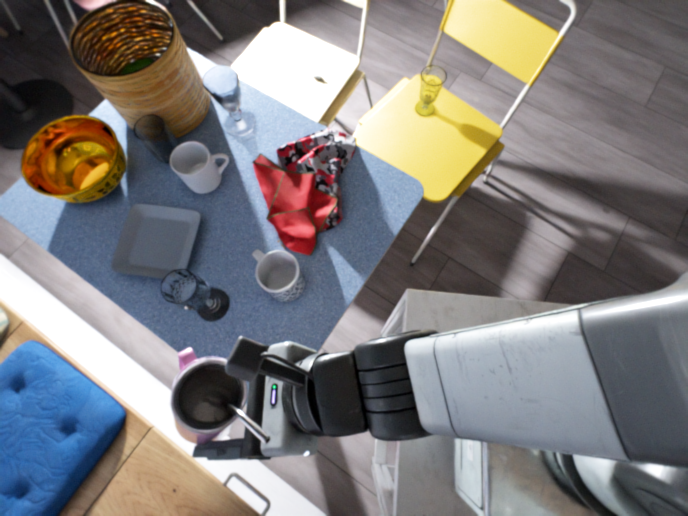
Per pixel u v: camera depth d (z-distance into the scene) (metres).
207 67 0.976
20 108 1.755
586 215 1.649
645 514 0.383
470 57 1.940
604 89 1.870
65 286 1.553
